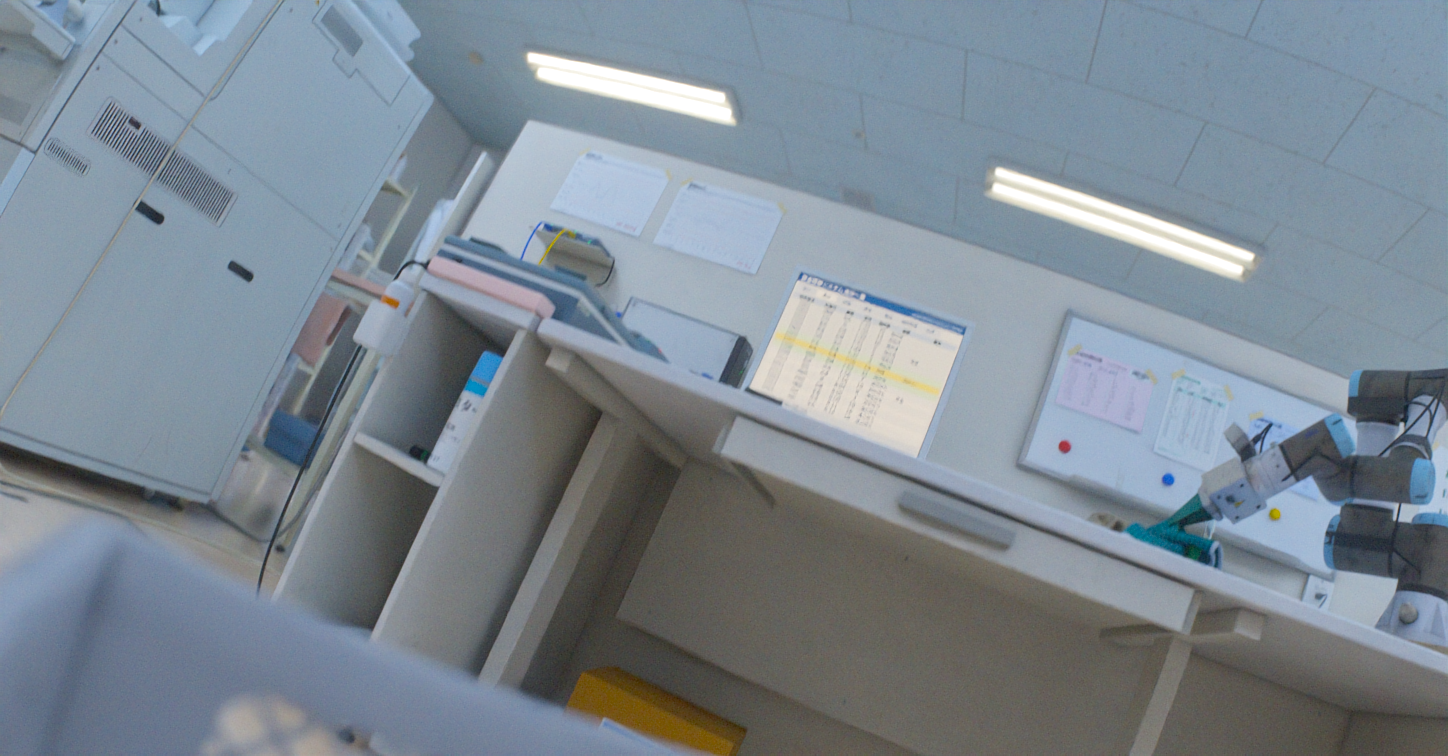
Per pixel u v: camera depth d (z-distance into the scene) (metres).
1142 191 3.113
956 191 3.811
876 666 1.630
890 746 1.655
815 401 1.707
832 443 1.064
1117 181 3.138
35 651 0.191
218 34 1.555
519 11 3.899
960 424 1.846
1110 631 1.278
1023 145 3.231
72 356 1.452
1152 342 1.784
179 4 1.530
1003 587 1.259
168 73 1.447
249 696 0.292
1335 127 2.233
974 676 1.579
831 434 1.067
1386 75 1.926
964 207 3.913
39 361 1.379
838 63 3.283
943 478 1.017
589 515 1.479
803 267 1.804
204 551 1.676
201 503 2.090
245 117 1.671
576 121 4.880
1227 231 3.051
